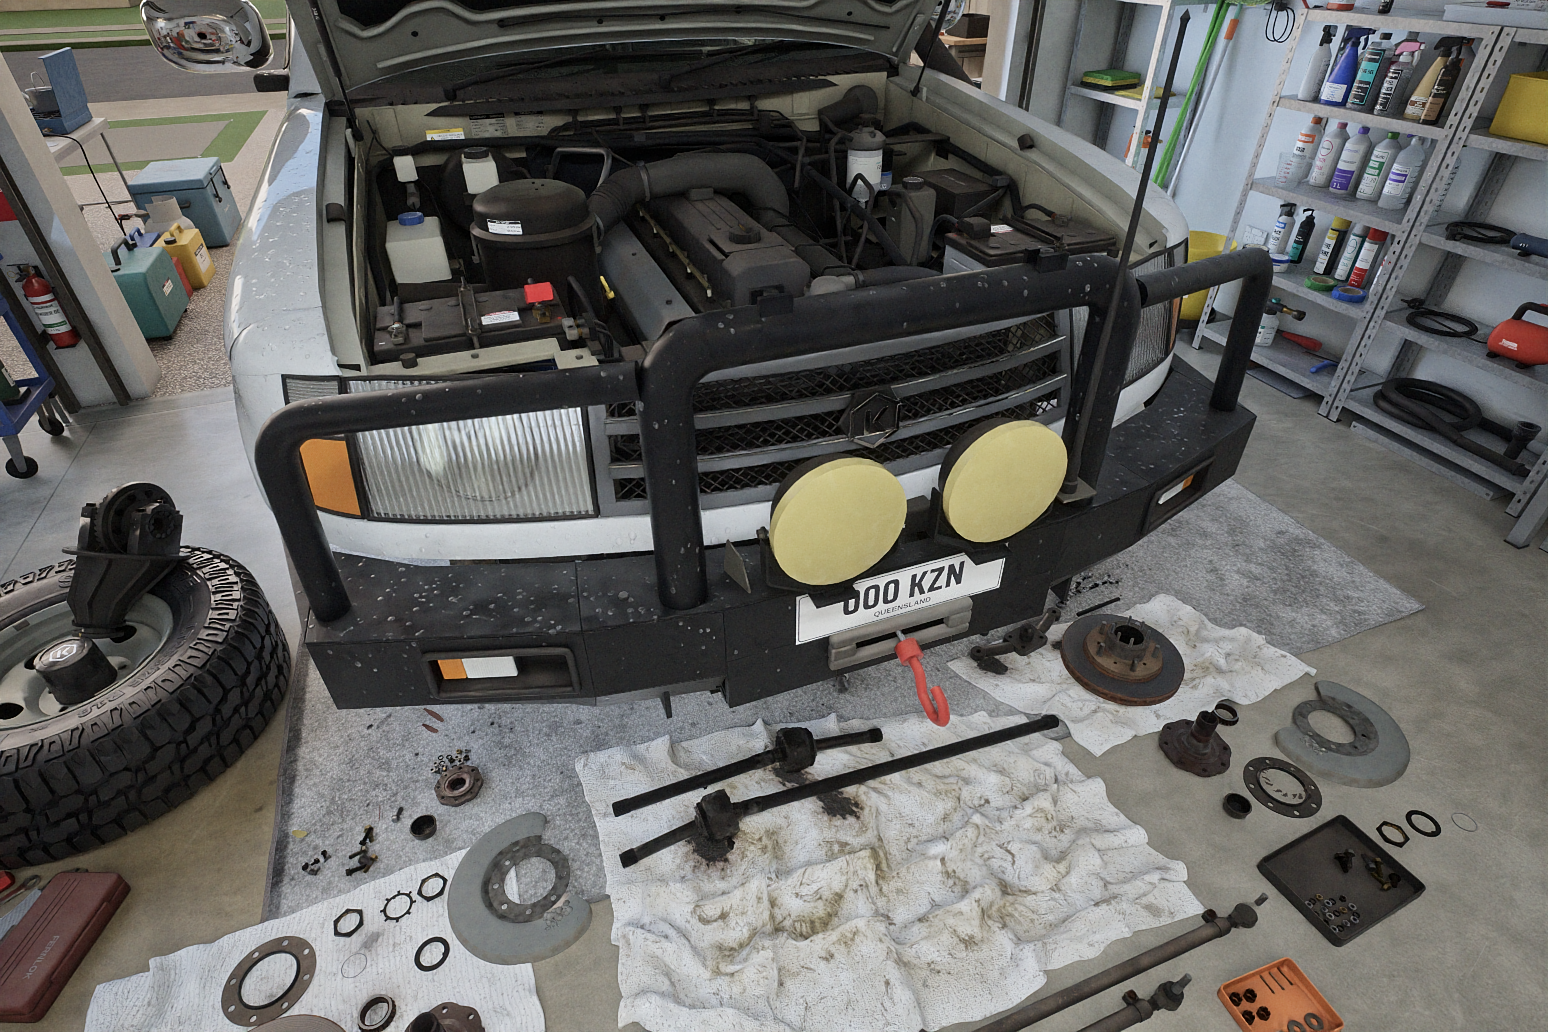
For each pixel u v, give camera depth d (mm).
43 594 2051
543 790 1891
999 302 1066
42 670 1862
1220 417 1599
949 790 1879
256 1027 1456
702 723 2045
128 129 8232
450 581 1220
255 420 1238
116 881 1667
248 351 1179
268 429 990
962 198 1930
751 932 1618
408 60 1894
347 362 1192
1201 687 2102
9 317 2998
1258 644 2179
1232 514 2741
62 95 4604
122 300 3454
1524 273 2548
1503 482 2728
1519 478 2712
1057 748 1942
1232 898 1671
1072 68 4150
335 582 1135
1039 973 1521
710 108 2232
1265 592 2422
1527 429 2730
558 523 1231
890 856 1746
